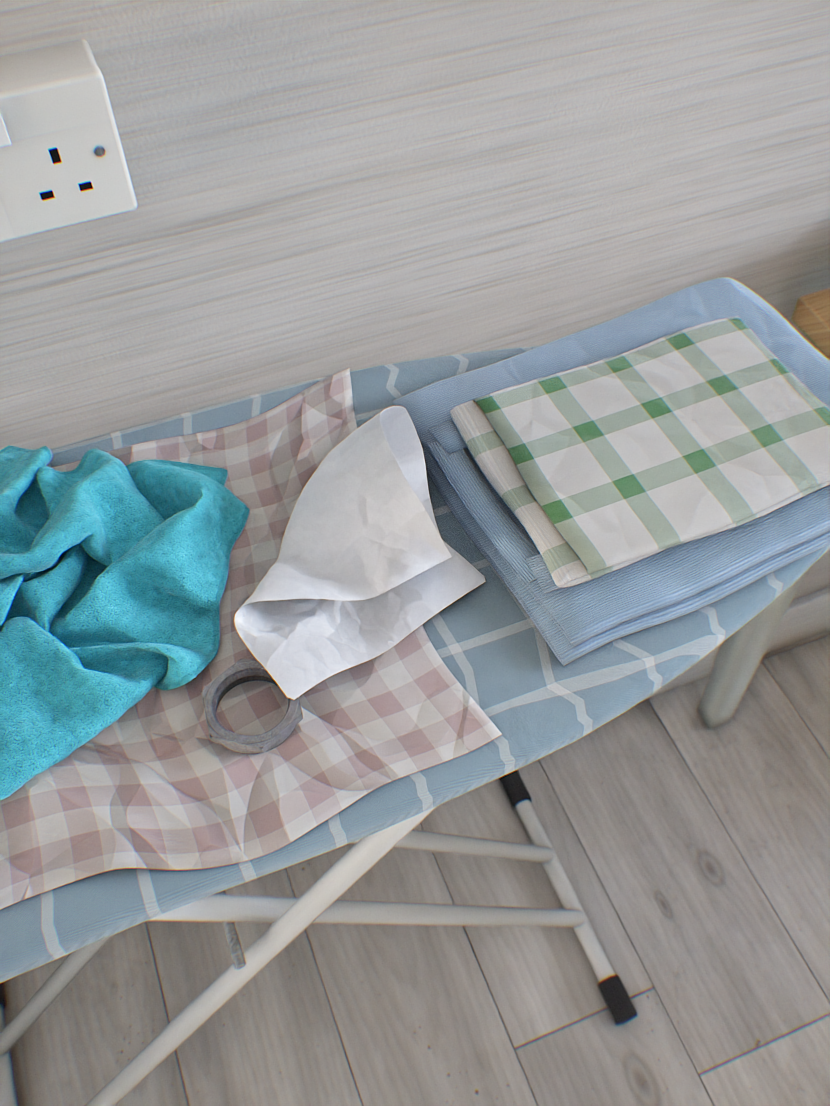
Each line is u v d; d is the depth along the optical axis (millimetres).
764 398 683
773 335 745
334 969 1330
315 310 788
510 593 633
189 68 617
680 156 808
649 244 867
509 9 664
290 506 676
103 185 606
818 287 993
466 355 762
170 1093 1248
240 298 754
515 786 1445
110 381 767
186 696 594
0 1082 1237
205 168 668
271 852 540
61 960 1344
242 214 703
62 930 518
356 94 669
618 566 616
